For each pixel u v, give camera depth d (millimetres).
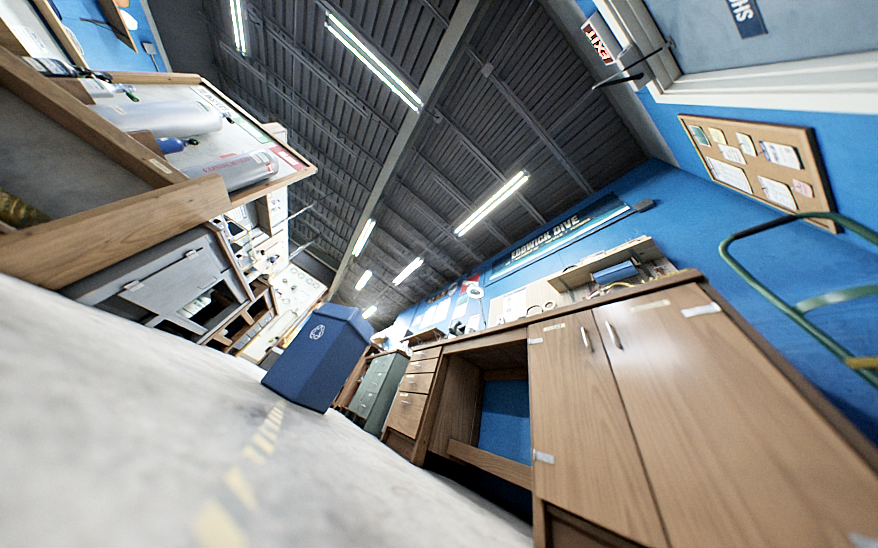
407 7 1835
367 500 373
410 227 3906
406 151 2772
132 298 905
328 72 2419
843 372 569
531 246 2515
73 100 758
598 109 1895
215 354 1683
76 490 134
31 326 335
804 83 510
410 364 1970
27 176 749
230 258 1336
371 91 2473
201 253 1109
